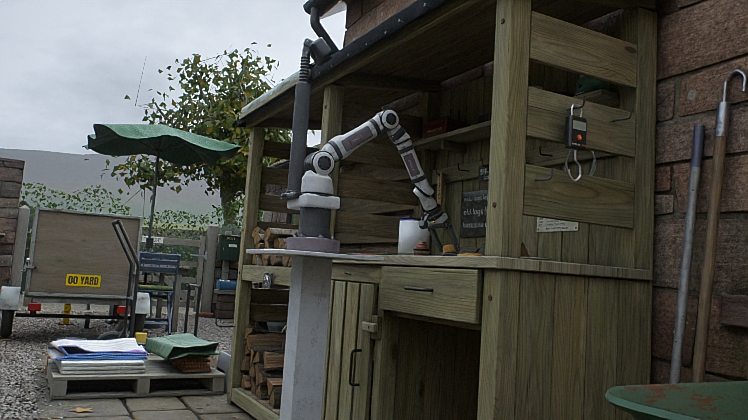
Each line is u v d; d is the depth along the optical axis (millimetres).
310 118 3976
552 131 1821
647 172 1999
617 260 1998
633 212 1959
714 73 1891
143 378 3718
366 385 2233
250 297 3753
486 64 2904
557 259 2322
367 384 2232
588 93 2073
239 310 3718
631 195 1959
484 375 1709
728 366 1755
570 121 1794
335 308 2520
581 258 2222
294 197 2058
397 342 2245
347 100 3501
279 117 3894
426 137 2952
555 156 2360
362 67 2840
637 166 1979
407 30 2240
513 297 1715
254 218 3795
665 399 1135
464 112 2939
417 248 2379
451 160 2989
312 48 2184
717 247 1829
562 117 1843
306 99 2171
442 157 3059
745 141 1786
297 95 2171
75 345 3679
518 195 1746
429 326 2326
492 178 1771
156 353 4007
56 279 5578
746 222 1762
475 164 2788
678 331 1789
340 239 3963
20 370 4272
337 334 2479
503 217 1716
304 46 2199
